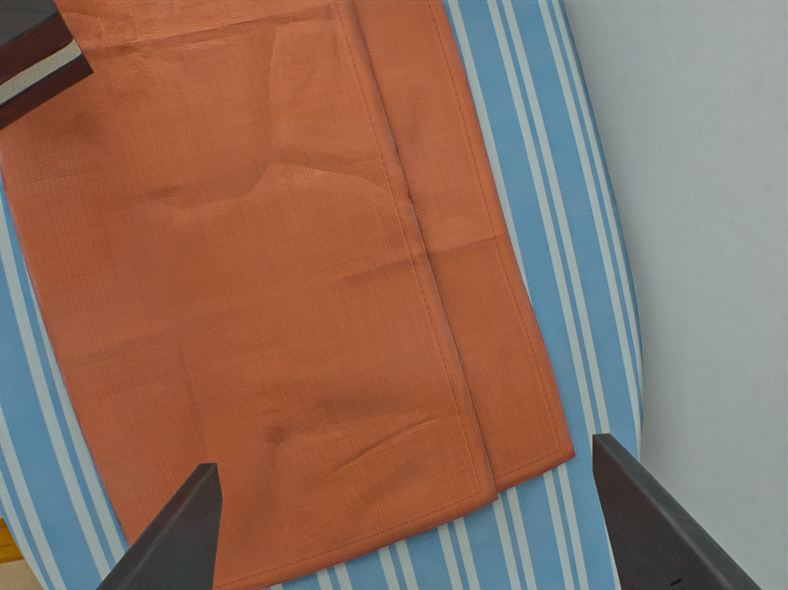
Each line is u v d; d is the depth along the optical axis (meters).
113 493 0.209
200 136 0.218
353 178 0.235
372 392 0.237
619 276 0.276
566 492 0.268
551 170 0.266
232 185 0.222
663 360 0.307
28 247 0.201
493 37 0.258
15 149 0.199
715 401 0.274
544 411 0.261
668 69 0.248
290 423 0.228
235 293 0.222
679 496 0.318
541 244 0.264
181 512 0.105
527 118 0.263
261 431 0.225
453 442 0.247
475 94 0.255
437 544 0.249
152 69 0.213
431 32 0.247
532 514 0.262
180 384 0.216
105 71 0.208
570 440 0.265
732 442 0.267
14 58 0.133
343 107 0.234
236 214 0.222
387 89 0.241
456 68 0.250
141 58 0.212
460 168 0.250
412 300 0.242
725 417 0.269
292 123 0.229
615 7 0.268
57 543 0.204
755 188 0.220
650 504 0.094
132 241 0.211
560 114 0.268
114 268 0.209
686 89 0.241
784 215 0.209
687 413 0.297
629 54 0.269
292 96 0.229
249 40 0.224
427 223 0.246
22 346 0.202
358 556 0.235
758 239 0.225
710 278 0.258
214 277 0.220
